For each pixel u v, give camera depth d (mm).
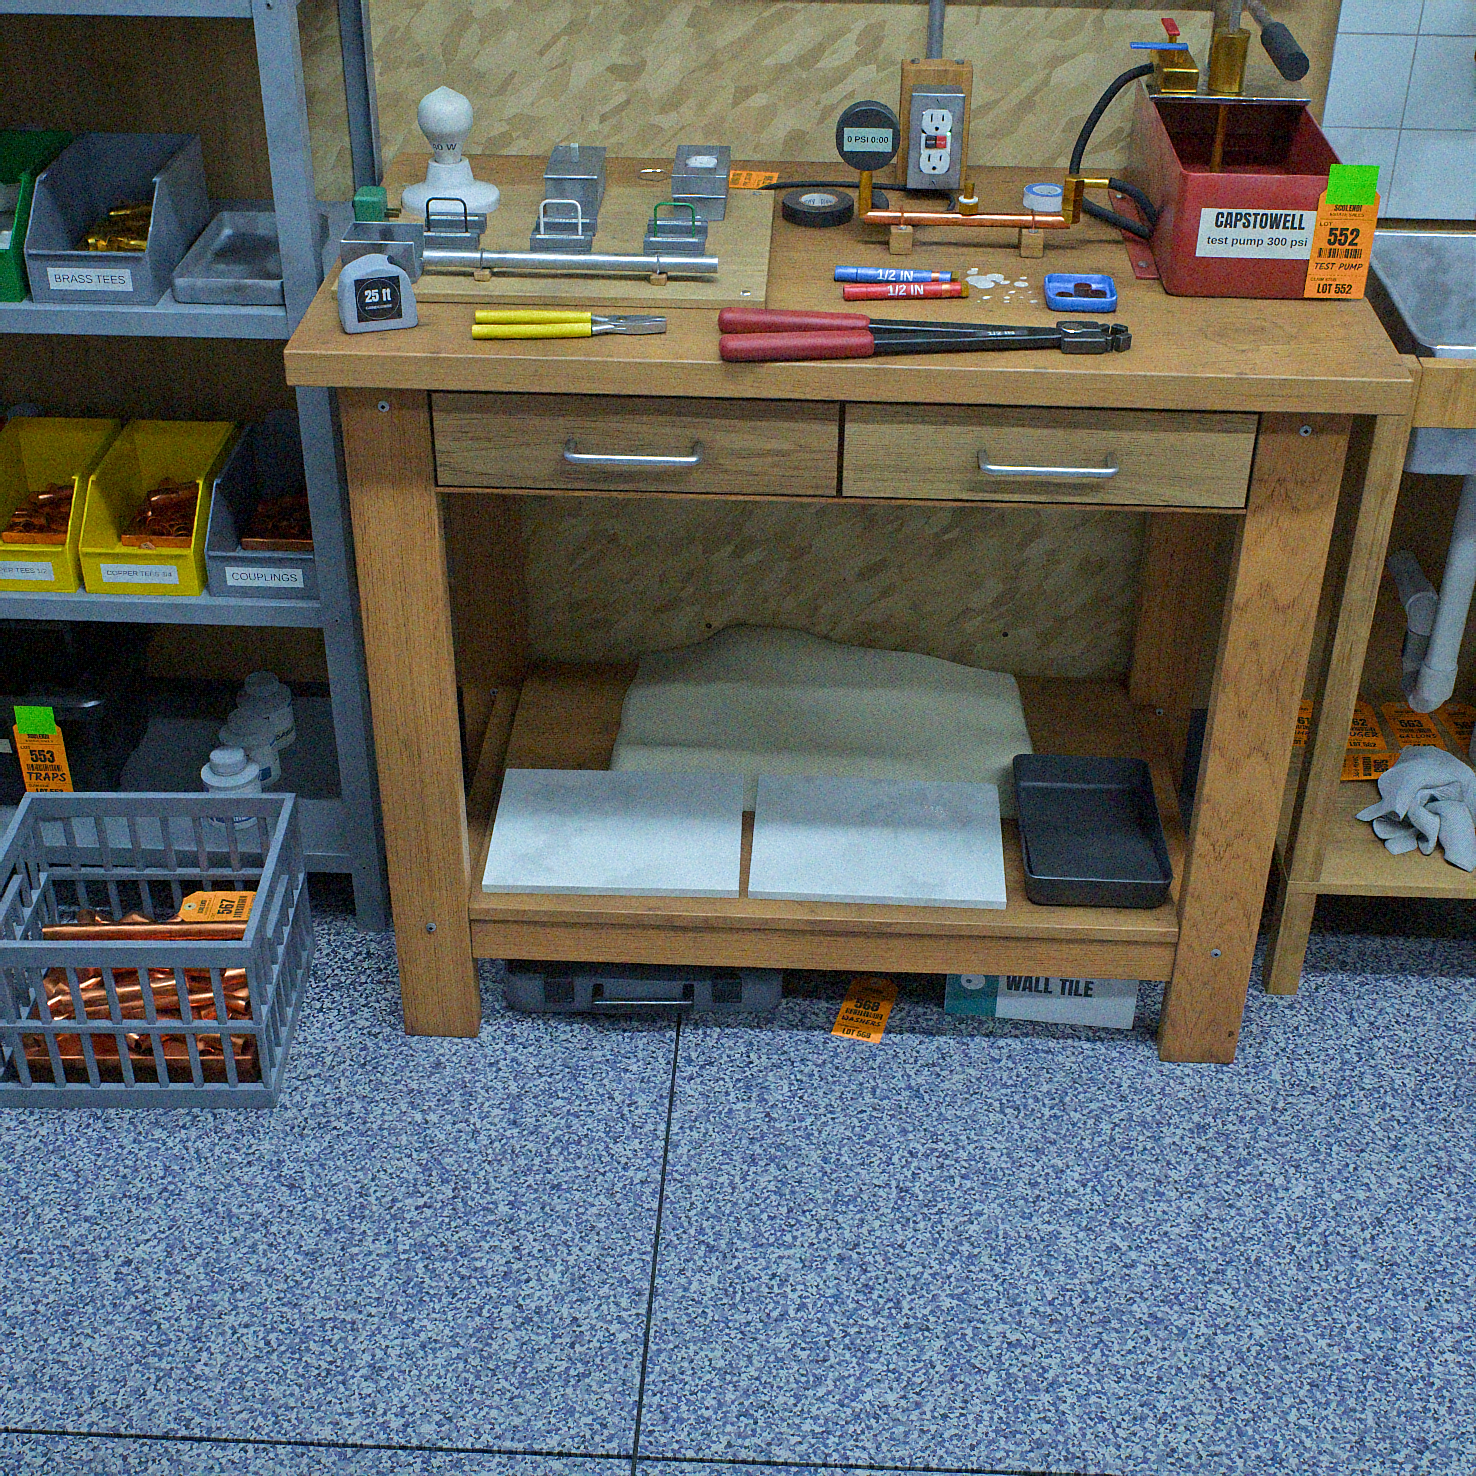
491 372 2002
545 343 2019
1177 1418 2060
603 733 2725
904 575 2808
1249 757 2255
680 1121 2405
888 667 2817
